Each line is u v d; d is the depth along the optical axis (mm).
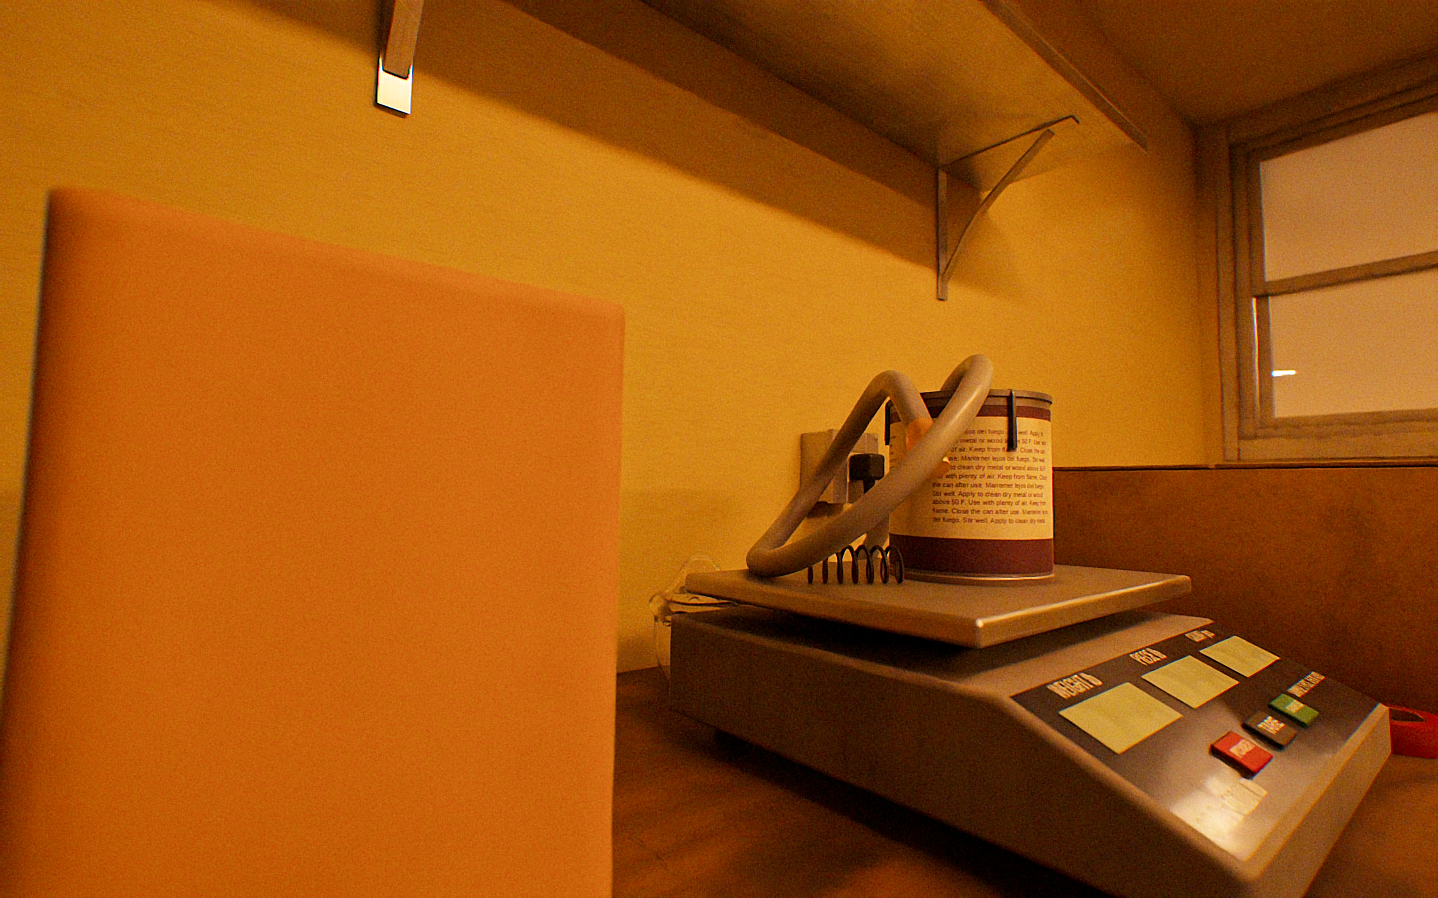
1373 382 1636
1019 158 994
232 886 184
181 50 451
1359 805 383
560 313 251
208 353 184
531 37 614
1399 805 384
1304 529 560
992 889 292
